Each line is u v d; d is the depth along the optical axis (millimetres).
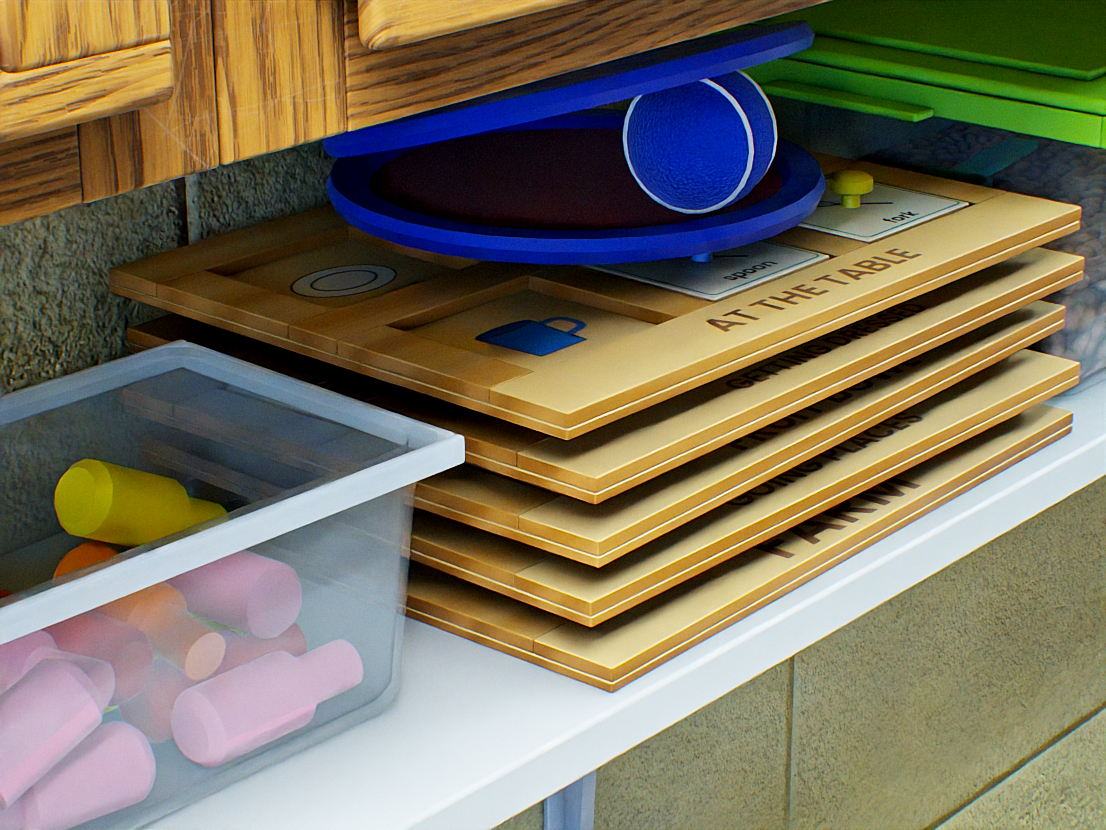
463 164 980
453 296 883
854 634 1404
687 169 891
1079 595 1606
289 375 874
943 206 982
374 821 740
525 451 806
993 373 1002
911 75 1033
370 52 575
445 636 855
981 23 1090
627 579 821
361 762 773
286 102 558
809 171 950
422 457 764
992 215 971
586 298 888
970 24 1088
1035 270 980
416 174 967
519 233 878
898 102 1038
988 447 988
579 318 877
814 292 884
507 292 899
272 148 558
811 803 1411
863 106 1036
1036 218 967
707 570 881
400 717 801
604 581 820
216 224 967
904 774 1485
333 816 743
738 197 906
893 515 930
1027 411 1024
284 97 558
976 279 970
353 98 574
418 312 867
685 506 828
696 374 820
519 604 856
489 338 858
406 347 833
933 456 979
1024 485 981
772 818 1383
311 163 998
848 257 922
